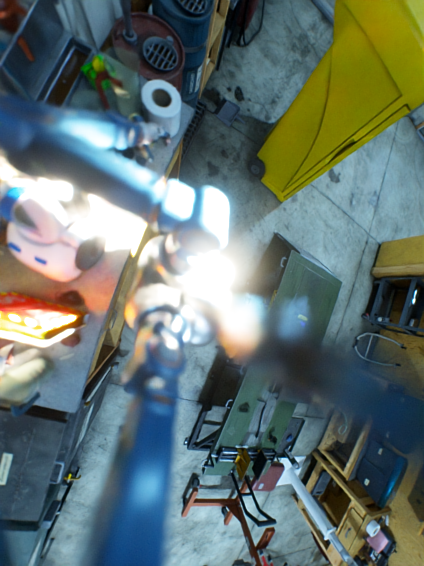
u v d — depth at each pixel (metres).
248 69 1.625
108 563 0.113
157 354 0.330
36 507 0.652
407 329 2.057
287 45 1.727
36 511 0.653
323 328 1.508
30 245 0.436
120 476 0.166
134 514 0.145
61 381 0.656
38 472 0.646
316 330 0.079
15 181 0.344
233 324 0.118
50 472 0.660
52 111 0.260
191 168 1.568
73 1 0.519
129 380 0.329
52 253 0.460
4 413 0.594
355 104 0.857
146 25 0.689
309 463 2.474
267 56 1.671
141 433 0.212
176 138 0.698
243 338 0.097
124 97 0.542
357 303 2.408
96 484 1.565
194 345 0.580
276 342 0.086
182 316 0.512
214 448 1.301
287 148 1.319
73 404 0.676
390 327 2.512
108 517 0.136
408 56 0.618
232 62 1.569
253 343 0.090
